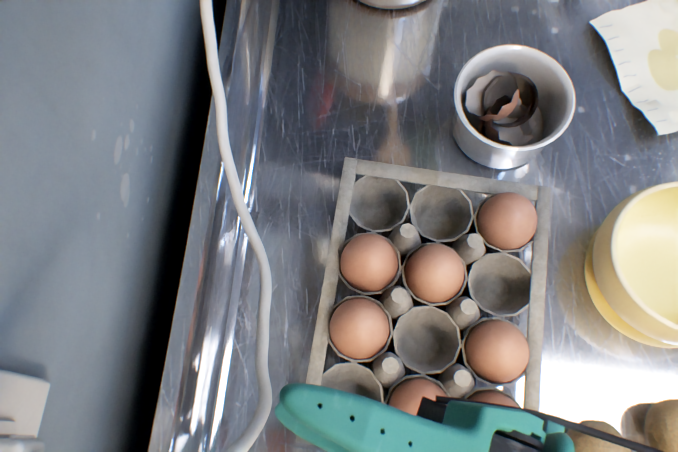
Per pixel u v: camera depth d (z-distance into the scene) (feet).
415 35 1.943
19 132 0.873
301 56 1.915
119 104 1.208
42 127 0.932
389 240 1.626
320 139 1.830
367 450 0.607
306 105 1.864
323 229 1.744
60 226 1.011
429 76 1.899
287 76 1.893
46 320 0.996
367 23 1.954
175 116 1.567
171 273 1.649
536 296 1.583
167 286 1.624
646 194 1.580
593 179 1.801
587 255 1.722
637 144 1.836
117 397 1.343
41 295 0.972
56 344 1.038
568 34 1.948
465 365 1.634
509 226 1.563
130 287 1.352
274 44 1.926
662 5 1.955
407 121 1.852
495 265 1.658
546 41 1.940
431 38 1.940
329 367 1.627
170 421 1.269
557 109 1.751
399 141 1.831
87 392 1.183
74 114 1.028
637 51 1.914
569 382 1.626
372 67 1.906
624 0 1.986
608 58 1.923
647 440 1.539
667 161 1.820
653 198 1.683
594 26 1.918
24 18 0.867
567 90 1.706
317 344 1.537
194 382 1.370
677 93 1.871
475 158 1.783
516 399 1.610
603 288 1.577
